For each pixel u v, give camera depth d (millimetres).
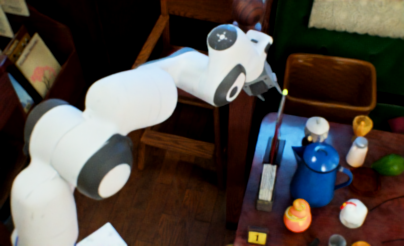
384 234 1474
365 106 1881
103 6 2278
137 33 2361
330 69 1971
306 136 1661
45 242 888
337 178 1598
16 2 1968
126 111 853
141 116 883
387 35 1886
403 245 1452
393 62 1956
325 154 1419
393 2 1796
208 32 2253
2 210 2130
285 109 1897
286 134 1712
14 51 2314
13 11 2013
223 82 1097
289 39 2002
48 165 847
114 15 2305
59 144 827
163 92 918
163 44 2197
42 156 852
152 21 2280
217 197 2291
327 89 2045
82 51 2551
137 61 1917
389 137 1700
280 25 1979
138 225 2206
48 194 831
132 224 2209
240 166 1785
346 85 2014
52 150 833
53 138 834
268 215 1517
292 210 1415
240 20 1261
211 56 1092
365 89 1936
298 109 1846
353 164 1614
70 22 2408
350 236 1471
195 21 2220
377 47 1929
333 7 1863
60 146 826
